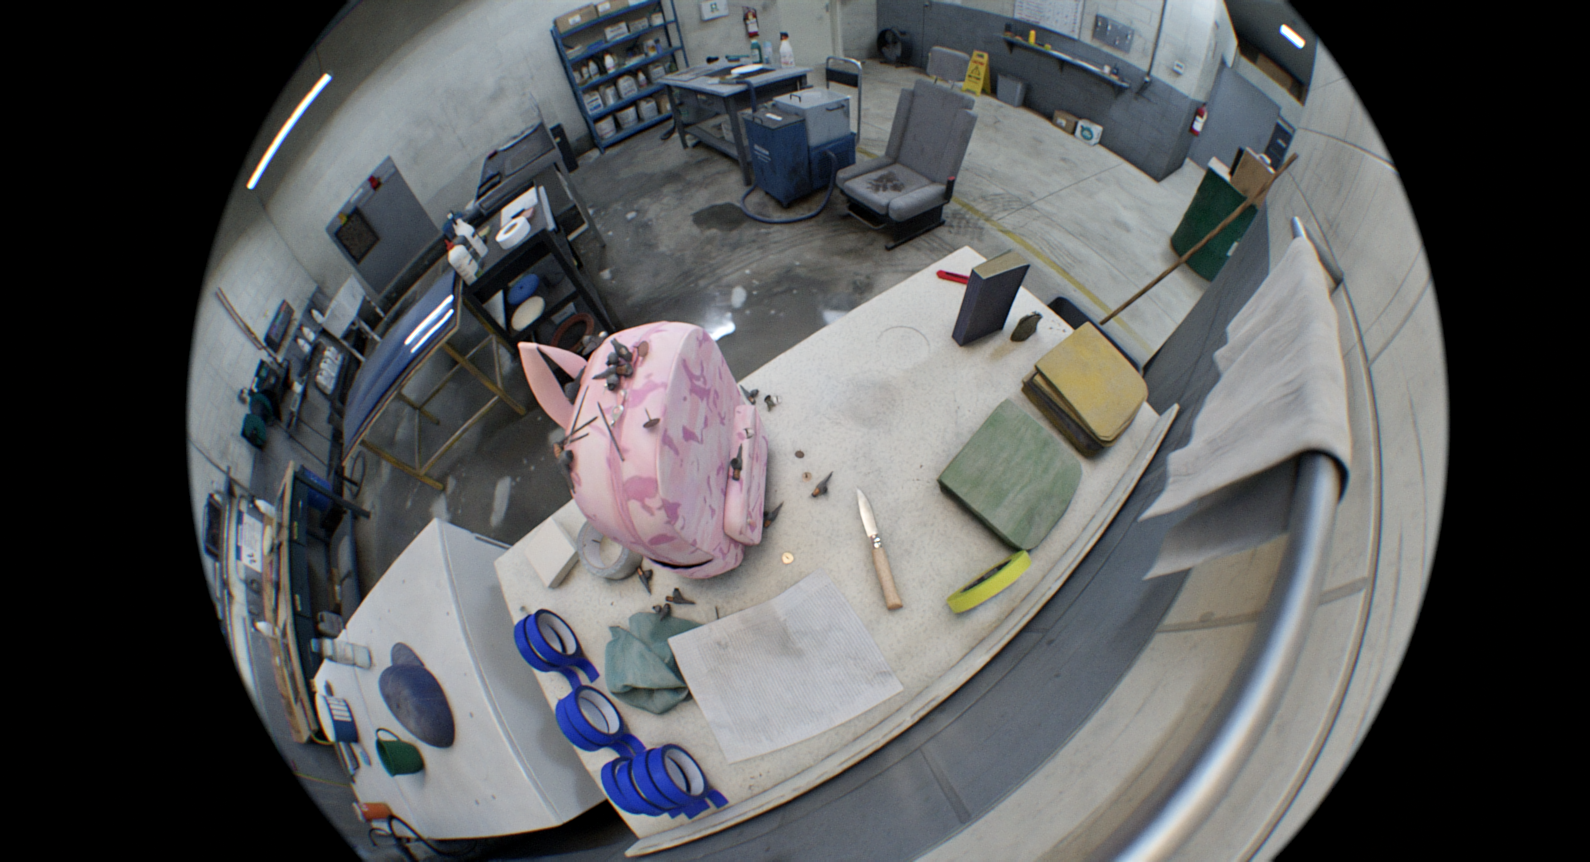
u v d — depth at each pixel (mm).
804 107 1812
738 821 335
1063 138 3021
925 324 740
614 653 473
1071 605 391
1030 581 516
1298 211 264
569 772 426
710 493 417
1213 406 188
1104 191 2501
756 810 345
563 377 1807
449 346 1235
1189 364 718
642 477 309
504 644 538
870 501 596
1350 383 87
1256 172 1025
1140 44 1625
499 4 1266
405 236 2460
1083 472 583
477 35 1409
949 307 757
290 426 1050
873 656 491
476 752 334
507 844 347
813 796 351
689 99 2312
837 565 556
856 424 655
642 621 505
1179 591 210
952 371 689
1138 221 2308
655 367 339
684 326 390
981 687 383
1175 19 1009
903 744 371
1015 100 3334
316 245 1334
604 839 415
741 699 471
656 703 441
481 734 355
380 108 1099
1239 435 124
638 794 326
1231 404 162
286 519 634
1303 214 236
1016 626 439
